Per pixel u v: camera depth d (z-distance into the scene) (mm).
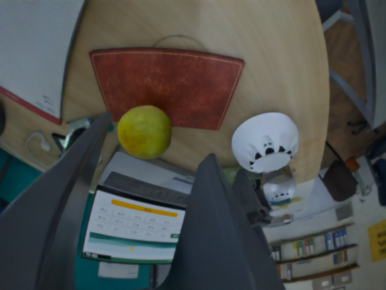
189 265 56
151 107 132
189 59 108
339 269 1046
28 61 86
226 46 102
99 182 349
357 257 947
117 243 355
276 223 2207
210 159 70
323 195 1828
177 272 60
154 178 292
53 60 95
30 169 378
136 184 334
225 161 259
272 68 113
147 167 250
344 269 951
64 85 127
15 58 76
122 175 294
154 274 610
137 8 77
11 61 76
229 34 93
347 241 1152
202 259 51
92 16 75
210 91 134
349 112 924
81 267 376
